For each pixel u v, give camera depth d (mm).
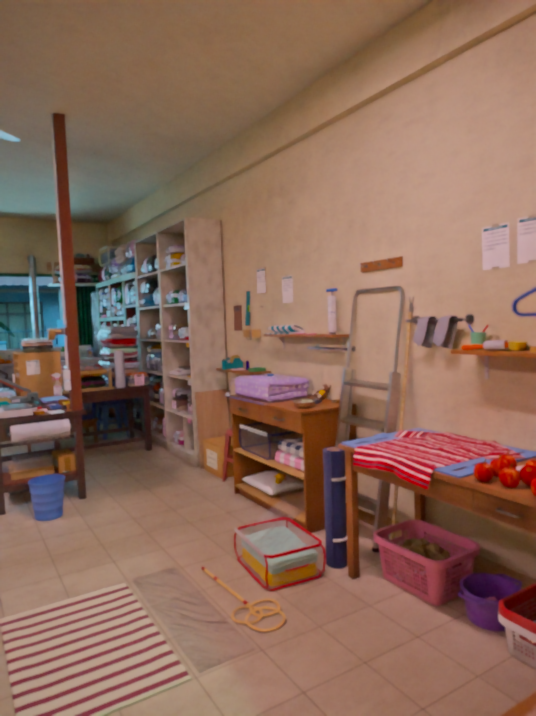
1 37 2898
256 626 2355
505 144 2468
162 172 5578
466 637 2223
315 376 3892
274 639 2255
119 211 7410
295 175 3936
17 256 7636
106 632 2338
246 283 4692
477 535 2754
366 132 3258
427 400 2983
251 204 4522
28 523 3695
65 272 4023
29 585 2802
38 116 3995
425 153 2876
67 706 1889
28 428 3810
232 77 3465
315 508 3368
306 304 3928
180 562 3012
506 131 2460
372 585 2681
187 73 3388
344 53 3201
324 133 3610
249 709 1853
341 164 3480
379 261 3214
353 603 2518
